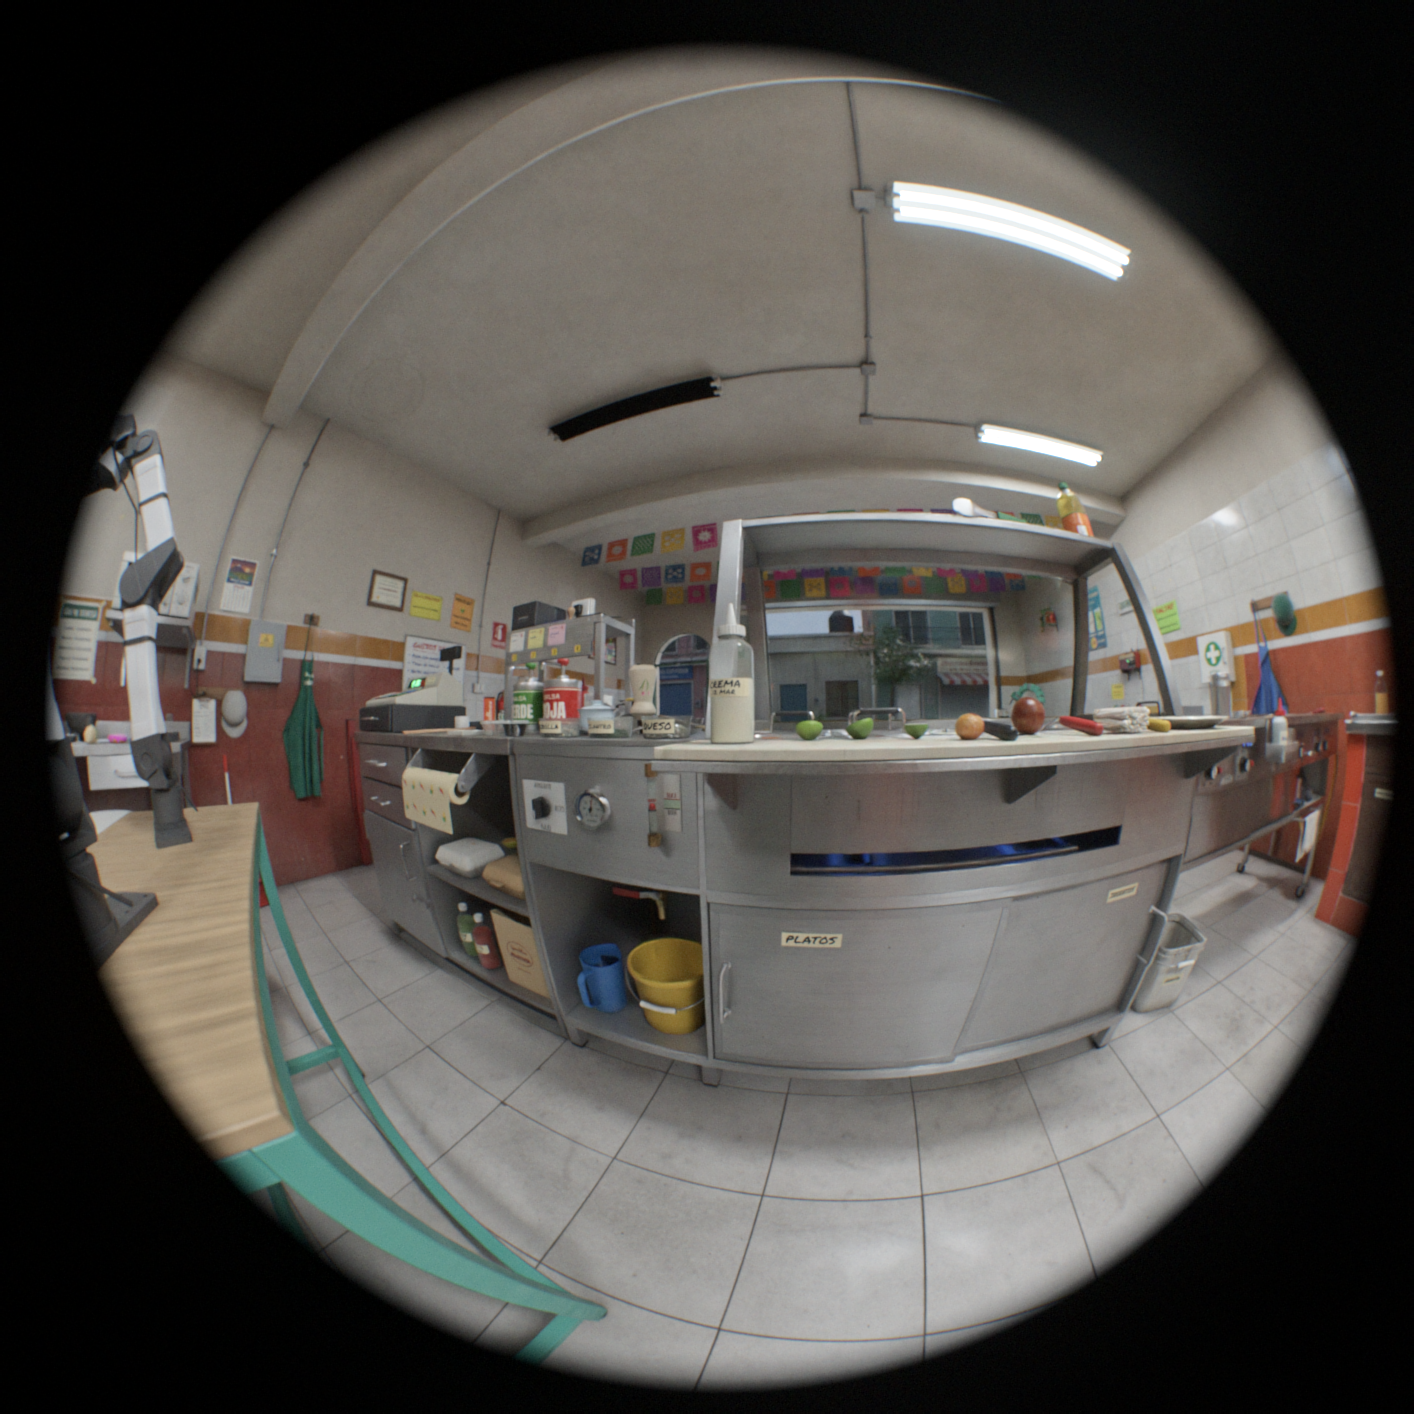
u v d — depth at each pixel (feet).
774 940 2.043
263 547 2.681
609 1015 2.602
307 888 3.445
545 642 4.022
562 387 5.100
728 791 1.902
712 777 1.641
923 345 3.723
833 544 3.143
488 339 3.260
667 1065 2.381
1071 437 4.423
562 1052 2.348
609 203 1.277
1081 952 1.482
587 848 2.343
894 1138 1.283
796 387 5.572
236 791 2.473
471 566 8.707
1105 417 3.225
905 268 2.160
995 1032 1.630
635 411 6.011
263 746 3.182
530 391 4.970
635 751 2.229
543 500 9.440
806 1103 1.853
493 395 4.740
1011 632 14.663
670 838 2.185
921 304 2.796
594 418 6.021
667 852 2.190
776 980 2.033
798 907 1.987
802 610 17.981
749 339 4.312
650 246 2.175
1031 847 2.085
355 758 5.278
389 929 3.493
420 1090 1.262
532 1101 1.640
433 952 3.384
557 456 7.462
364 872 4.928
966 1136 1.055
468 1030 2.258
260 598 2.889
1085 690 2.786
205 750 1.866
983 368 3.744
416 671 7.189
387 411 3.811
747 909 2.086
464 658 8.765
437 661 7.843
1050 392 3.504
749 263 2.586
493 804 4.221
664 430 7.055
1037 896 1.658
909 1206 0.631
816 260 2.399
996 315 2.391
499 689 10.203
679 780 2.163
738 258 2.492
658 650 19.491
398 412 4.009
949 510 8.824
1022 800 1.644
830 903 1.940
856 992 1.893
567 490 9.149
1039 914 1.640
